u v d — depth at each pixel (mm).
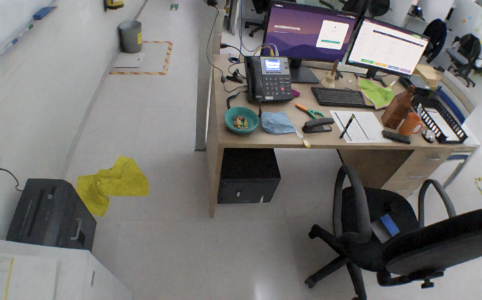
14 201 977
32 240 819
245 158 1522
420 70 1762
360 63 1382
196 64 2687
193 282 1257
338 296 1291
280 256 1428
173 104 2193
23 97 1054
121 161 1703
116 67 2455
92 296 635
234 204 1626
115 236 1349
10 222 928
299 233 1546
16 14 883
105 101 2097
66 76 1519
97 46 2031
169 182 1662
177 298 1185
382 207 1174
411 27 3978
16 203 992
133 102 2138
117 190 1542
